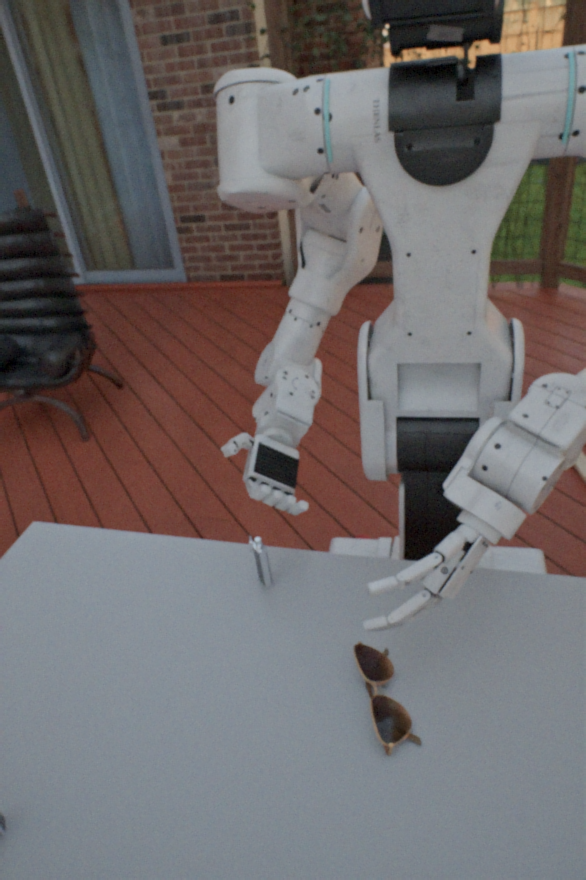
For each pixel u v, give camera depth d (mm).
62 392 3286
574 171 3343
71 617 871
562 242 3543
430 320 766
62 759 691
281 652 781
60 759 691
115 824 625
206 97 3734
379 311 3717
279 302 4035
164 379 3273
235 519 2264
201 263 4373
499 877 548
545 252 3622
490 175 641
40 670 799
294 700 722
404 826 593
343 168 682
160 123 3891
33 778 676
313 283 1005
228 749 680
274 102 675
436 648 759
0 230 2814
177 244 4365
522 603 801
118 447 2752
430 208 676
